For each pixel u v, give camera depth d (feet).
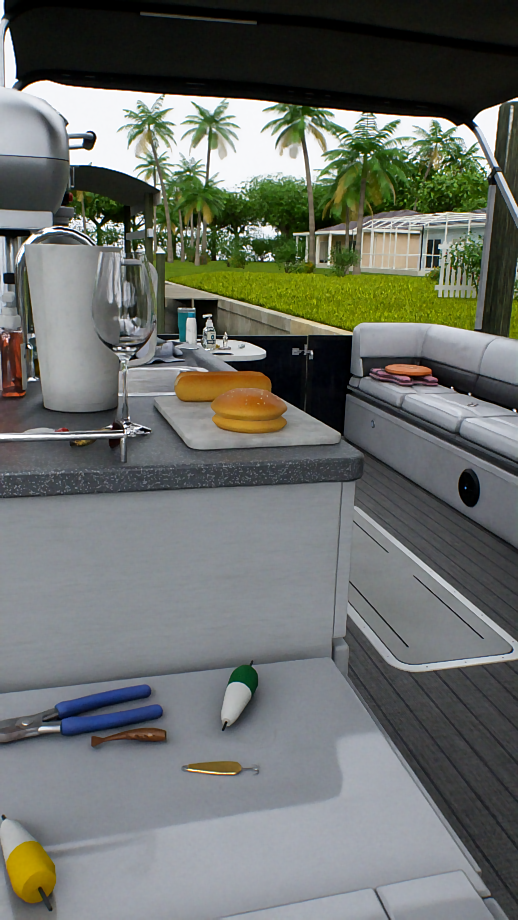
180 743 2.438
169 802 2.175
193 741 2.451
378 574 9.114
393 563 9.459
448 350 14.363
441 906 1.791
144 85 12.954
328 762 2.369
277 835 2.064
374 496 12.156
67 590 2.800
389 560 9.550
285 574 3.019
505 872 4.727
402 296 51.315
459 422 11.479
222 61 11.952
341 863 1.975
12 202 4.592
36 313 3.531
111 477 2.701
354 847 2.030
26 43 10.767
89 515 2.749
